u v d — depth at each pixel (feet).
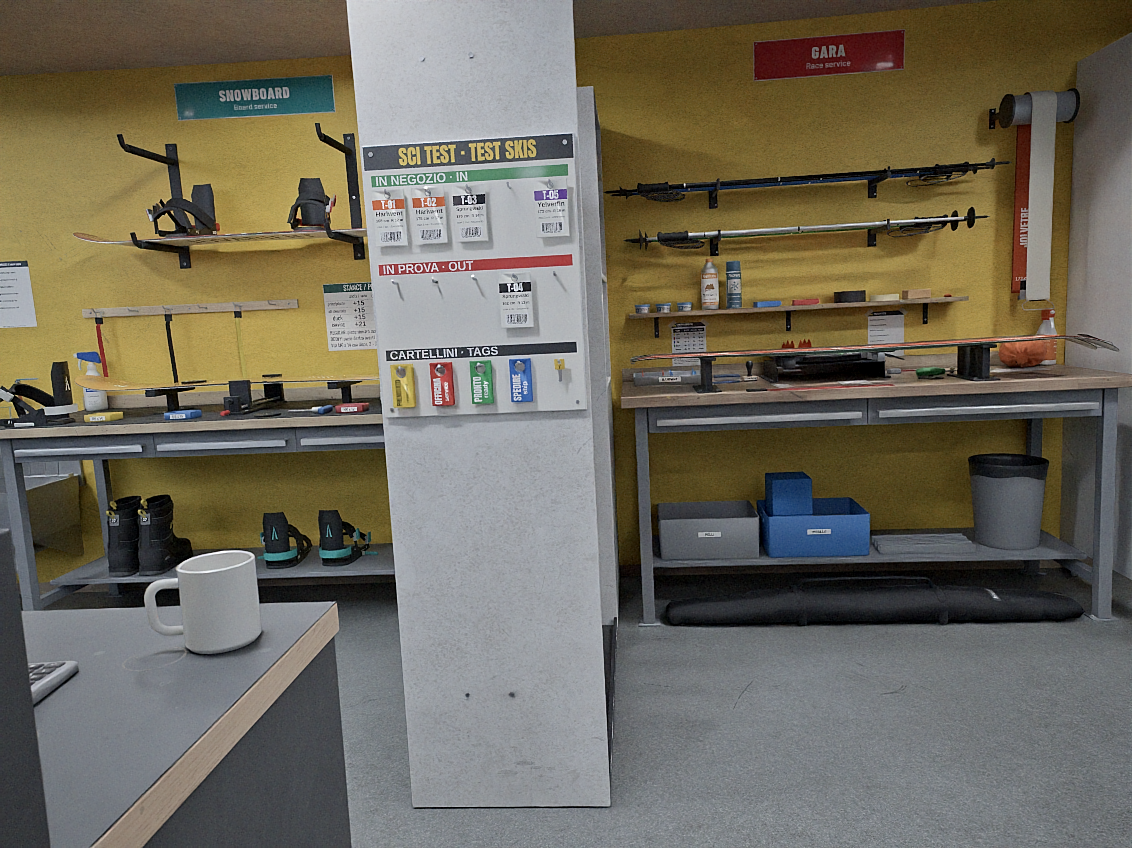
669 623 10.609
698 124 11.580
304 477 12.712
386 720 8.458
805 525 10.851
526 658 6.671
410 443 6.500
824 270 11.722
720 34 11.402
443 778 6.866
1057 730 7.696
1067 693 8.374
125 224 12.380
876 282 11.692
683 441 12.201
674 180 11.706
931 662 9.170
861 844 6.225
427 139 6.172
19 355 12.778
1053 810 6.549
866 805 6.686
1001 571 11.990
